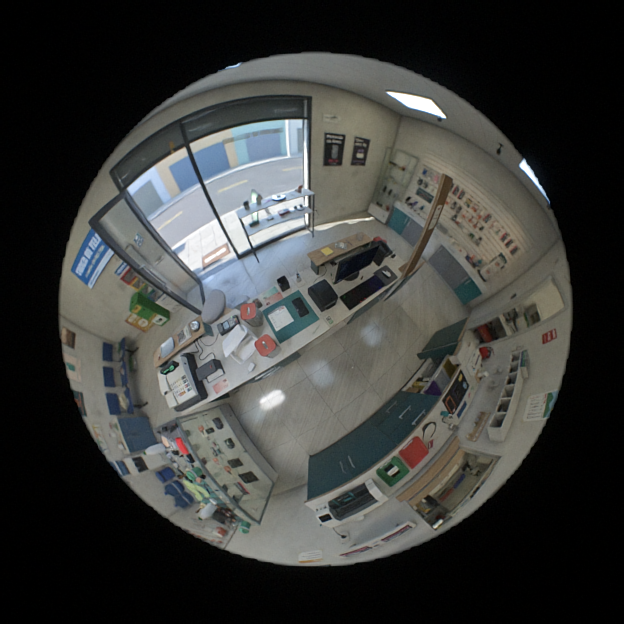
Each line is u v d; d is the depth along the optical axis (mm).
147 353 1547
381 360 1757
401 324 1969
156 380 1387
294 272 2281
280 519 413
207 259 2415
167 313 1840
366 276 1214
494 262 1174
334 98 557
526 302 776
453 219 1630
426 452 574
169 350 733
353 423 1423
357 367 1722
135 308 1134
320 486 620
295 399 1545
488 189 692
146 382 1319
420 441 623
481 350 966
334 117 876
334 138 1228
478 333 1902
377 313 2032
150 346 1612
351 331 1915
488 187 671
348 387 1618
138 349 1536
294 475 1080
